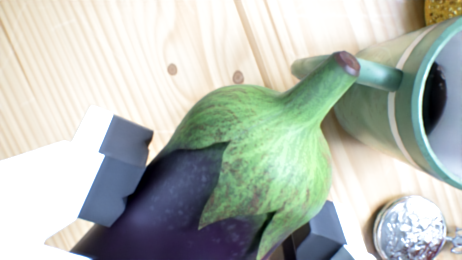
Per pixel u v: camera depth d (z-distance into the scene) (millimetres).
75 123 248
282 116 78
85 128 86
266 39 258
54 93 244
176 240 82
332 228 99
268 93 83
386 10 267
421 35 184
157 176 86
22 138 245
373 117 206
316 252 98
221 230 79
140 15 246
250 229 79
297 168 76
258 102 80
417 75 167
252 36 257
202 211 79
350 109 235
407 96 171
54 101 245
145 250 85
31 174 69
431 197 285
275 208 76
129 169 85
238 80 258
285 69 262
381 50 218
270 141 75
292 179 76
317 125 80
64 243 254
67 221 88
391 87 179
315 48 263
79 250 101
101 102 249
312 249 98
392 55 198
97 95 248
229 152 75
